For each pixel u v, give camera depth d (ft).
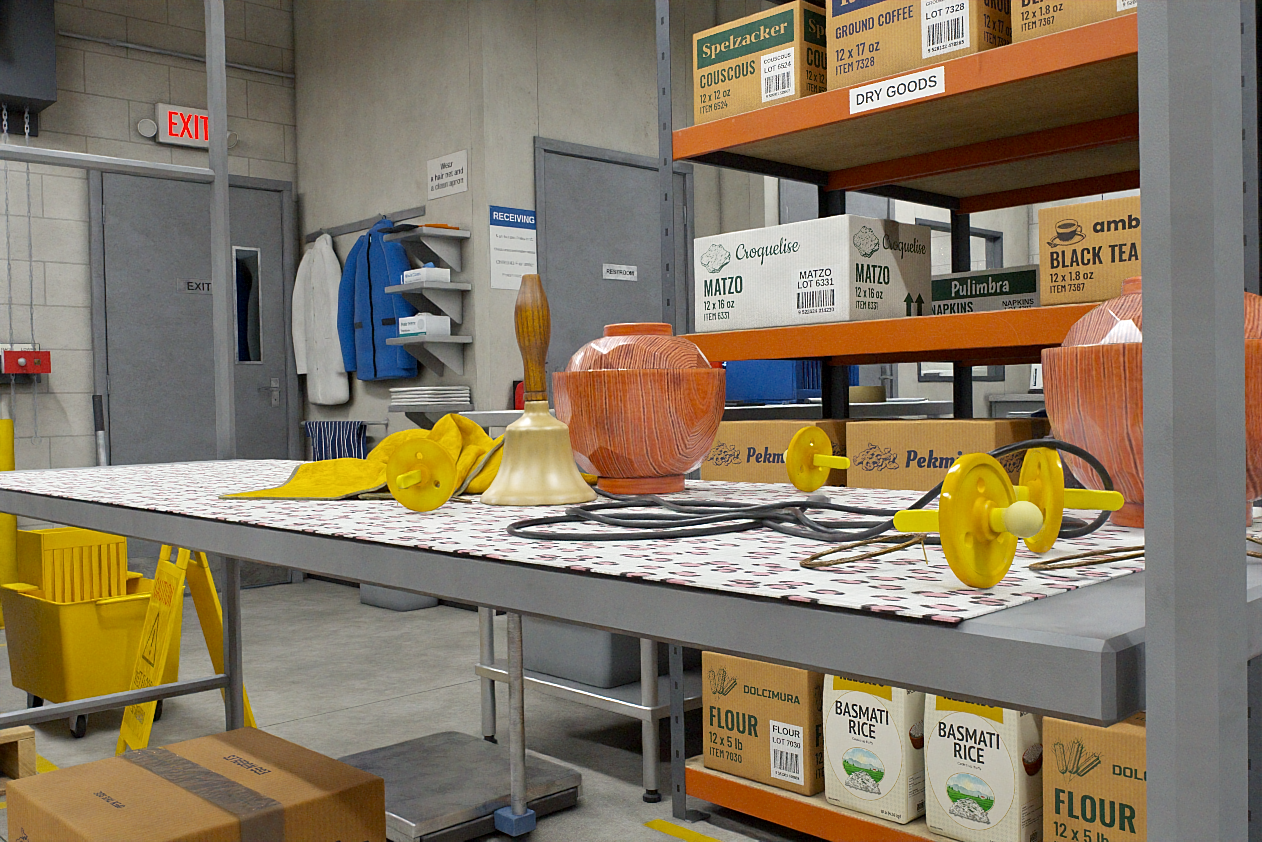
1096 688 1.065
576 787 8.577
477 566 1.771
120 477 4.004
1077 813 6.207
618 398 2.685
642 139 18.444
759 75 7.666
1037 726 6.609
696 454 2.789
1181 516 1.002
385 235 16.803
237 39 19.621
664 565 1.591
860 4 7.059
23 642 11.036
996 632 1.142
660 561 1.631
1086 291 6.085
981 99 7.264
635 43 18.336
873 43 7.002
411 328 16.672
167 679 11.099
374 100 18.424
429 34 17.243
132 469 4.541
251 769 4.329
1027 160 9.204
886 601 1.275
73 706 4.903
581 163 17.573
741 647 1.382
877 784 7.146
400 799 8.082
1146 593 1.036
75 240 17.838
